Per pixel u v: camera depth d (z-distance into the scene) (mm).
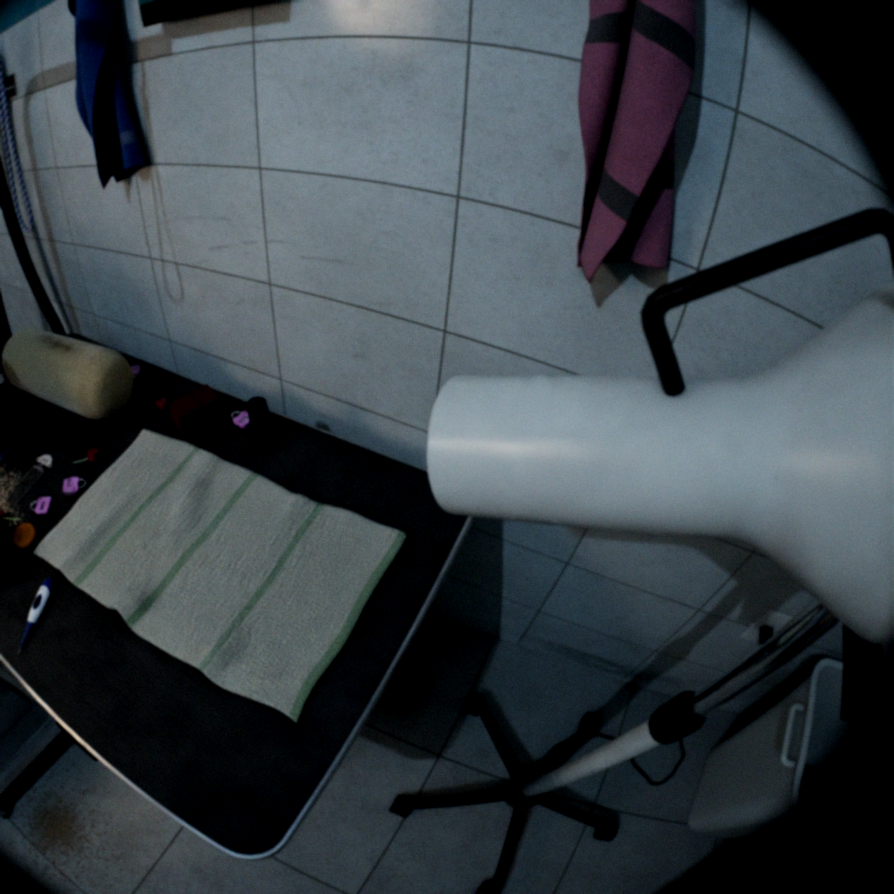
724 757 791
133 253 927
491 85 467
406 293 708
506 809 871
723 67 321
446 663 1150
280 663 550
